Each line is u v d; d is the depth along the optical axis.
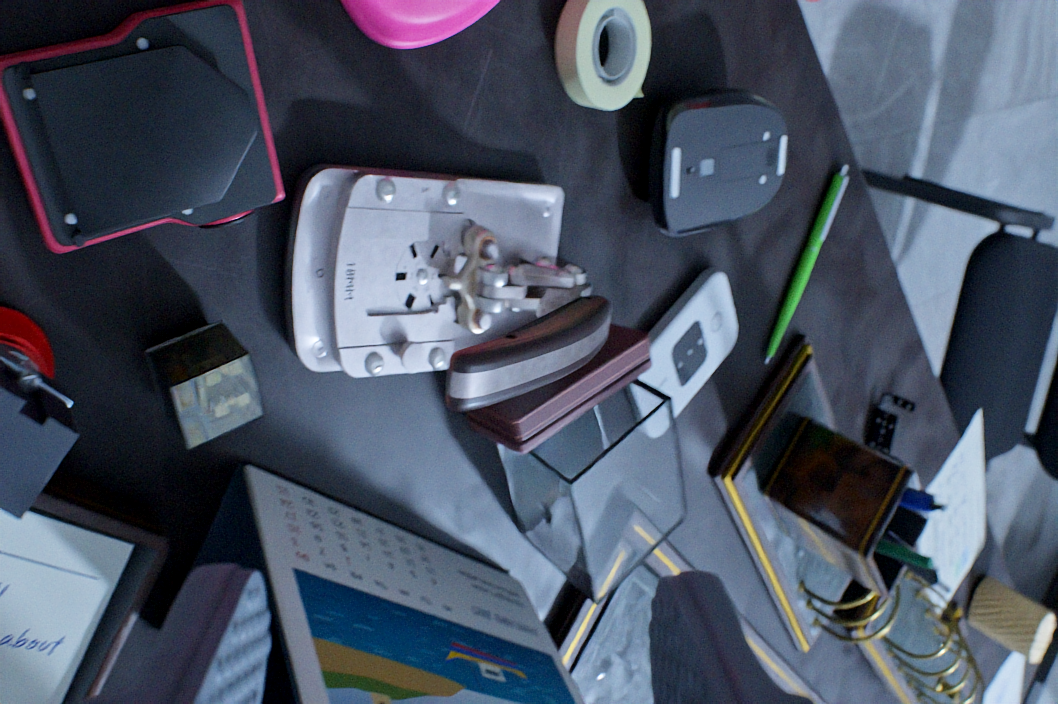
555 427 0.412
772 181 0.508
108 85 0.276
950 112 2.228
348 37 0.356
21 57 0.269
